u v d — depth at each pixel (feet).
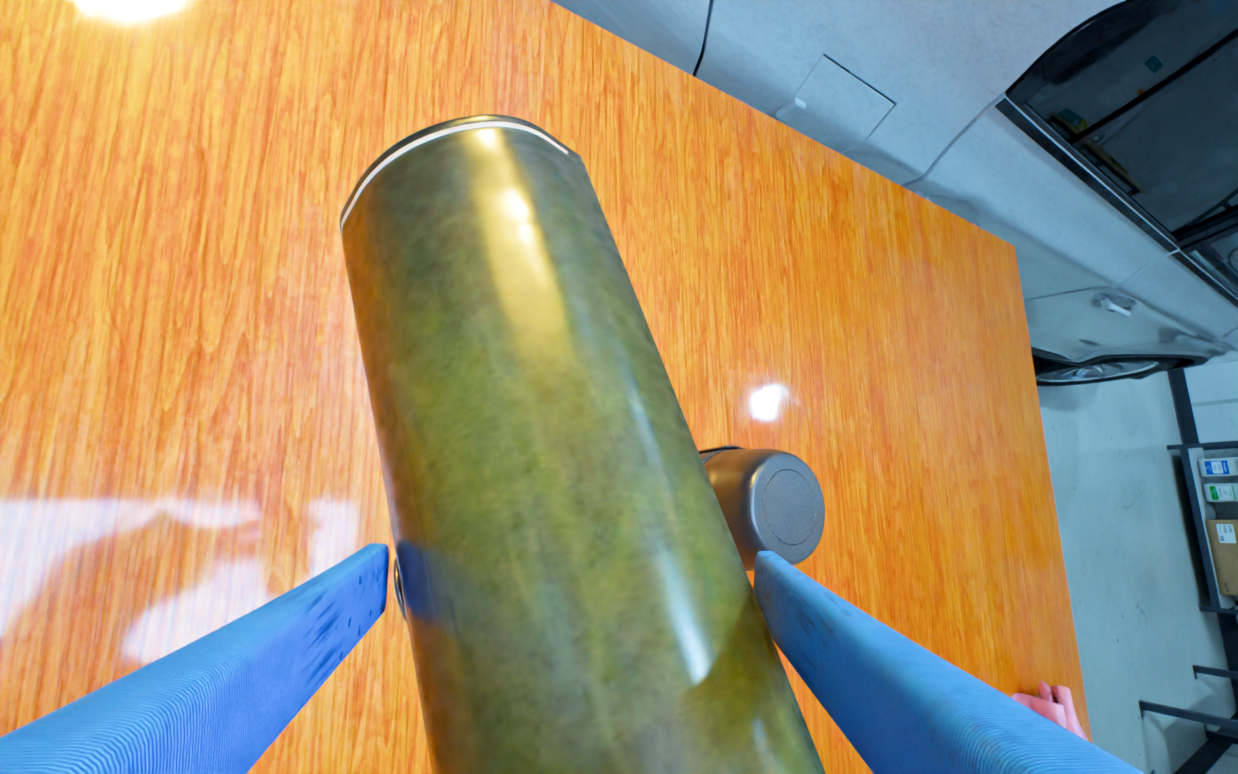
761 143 2.171
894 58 2.663
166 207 1.081
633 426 0.311
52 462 0.935
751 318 1.968
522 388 0.307
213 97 1.157
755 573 0.350
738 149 2.086
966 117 3.059
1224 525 13.654
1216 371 14.971
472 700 0.263
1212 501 14.141
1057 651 2.832
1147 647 11.430
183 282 1.076
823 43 2.518
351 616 0.275
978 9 2.519
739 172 2.067
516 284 0.335
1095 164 3.744
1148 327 6.734
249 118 1.188
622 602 0.266
